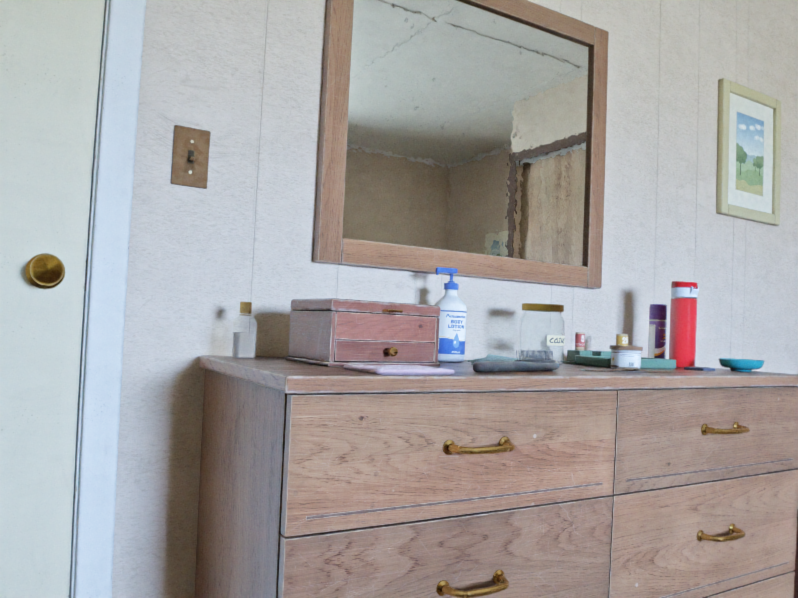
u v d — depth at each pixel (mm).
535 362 1221
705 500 1359
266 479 963
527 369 1201
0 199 1125
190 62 1289
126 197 1217
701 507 1352
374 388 953
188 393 1284
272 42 1374
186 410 1282
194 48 1293
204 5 1303
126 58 1217
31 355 1149
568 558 1161
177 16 1276
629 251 1919
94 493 1186
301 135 1406
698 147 2087
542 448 1131
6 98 1130
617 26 1903
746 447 1433
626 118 1918
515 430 1101
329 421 931
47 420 1161
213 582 1166
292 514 902
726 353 2154
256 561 982
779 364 2314
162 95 1262
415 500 1001
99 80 1225
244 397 1069
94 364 1188
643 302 1948
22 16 1142
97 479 1189
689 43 2071
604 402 1208
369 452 962
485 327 1651
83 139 1193
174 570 1267
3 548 1123
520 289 1709
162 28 1262
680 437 1318
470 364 1392
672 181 2020
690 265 2061
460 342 1446
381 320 1167
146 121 1247
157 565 1251
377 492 969
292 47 1397
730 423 1403
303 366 1087
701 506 1352
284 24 1388
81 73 1191
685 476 1326
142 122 1243
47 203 1163
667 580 1298
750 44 2242
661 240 1991
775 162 2273
